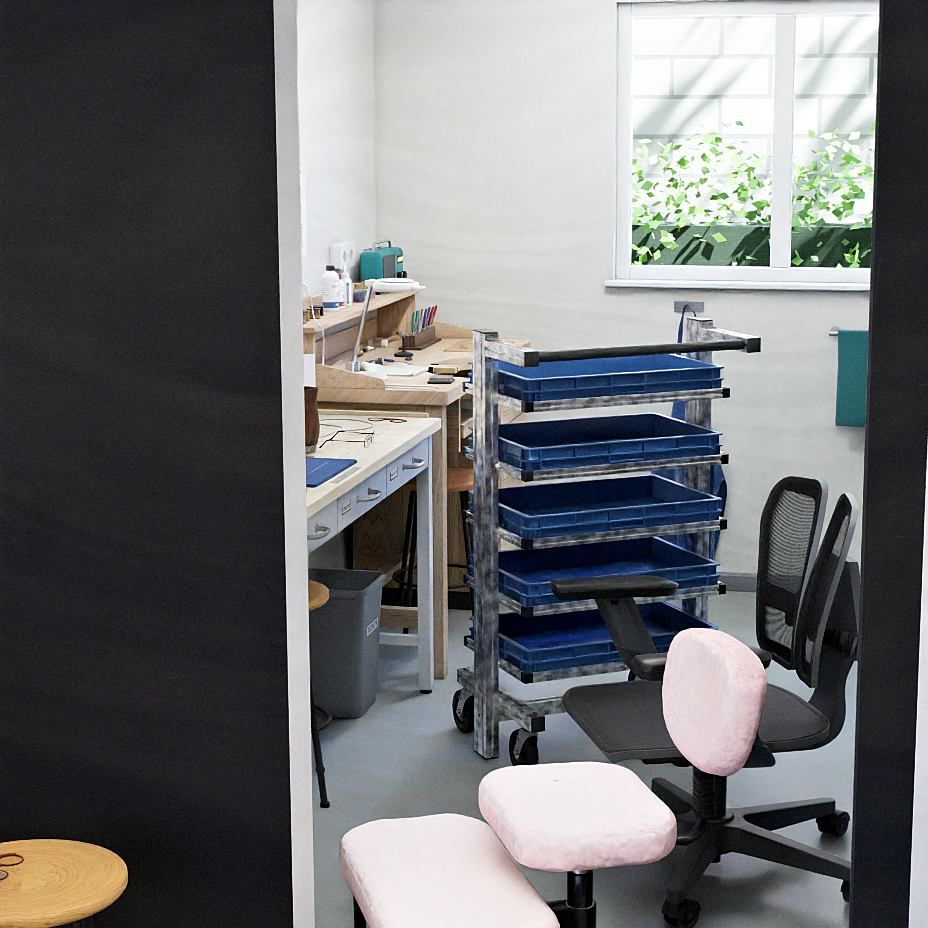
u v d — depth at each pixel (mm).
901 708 3162
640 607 5894
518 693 6164
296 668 3446
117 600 3451
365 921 3970
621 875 4733
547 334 7401
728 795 5265
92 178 3321
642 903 4570
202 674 3439
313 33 6636
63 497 3440
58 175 3334
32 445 3436
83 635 3479
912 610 3130
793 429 7250
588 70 7190
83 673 3492
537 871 4760
